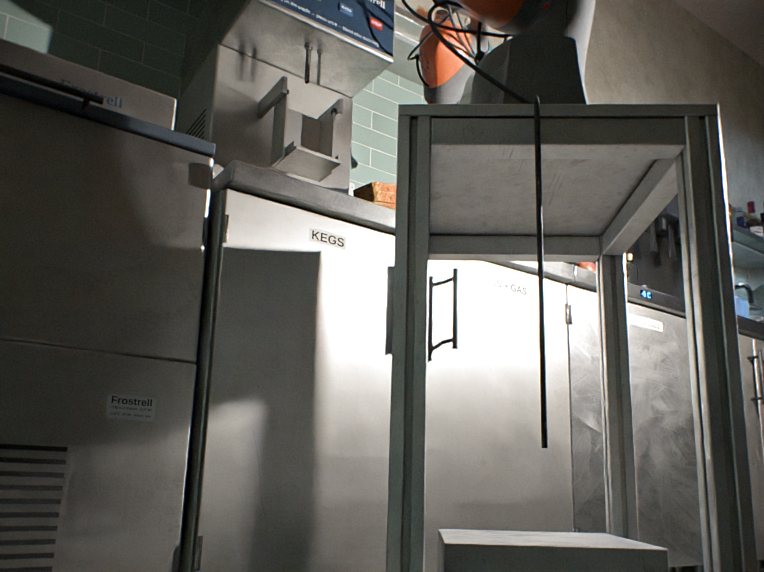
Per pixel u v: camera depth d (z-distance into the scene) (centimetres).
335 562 113.7
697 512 177.6
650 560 76.0
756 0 340.0
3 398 90.5
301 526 111.2
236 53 152.5
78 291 98.3
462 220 111.7
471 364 139.1
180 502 101.9
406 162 79.3
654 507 167.2
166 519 100.3
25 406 91.9
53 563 90.8
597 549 76.5
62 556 91.6
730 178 345.9
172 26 177.4
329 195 122.1
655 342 179.0
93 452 96.0
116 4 169.4
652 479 168.6
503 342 145.6
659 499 169.0
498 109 80.3
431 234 118.2
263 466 109.0
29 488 90.6
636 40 313.6
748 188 355.9
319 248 122.0
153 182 107.5
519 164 92.1
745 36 366.7
